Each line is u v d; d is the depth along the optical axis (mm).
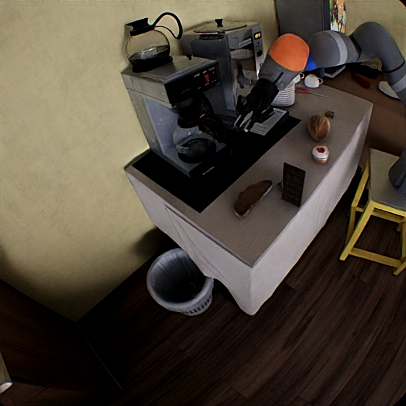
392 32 1083
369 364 866
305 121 1055
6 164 685
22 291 933
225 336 1201
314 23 1078
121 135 997
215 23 858
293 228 794
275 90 672
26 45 535
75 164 905
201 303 1103
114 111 917
